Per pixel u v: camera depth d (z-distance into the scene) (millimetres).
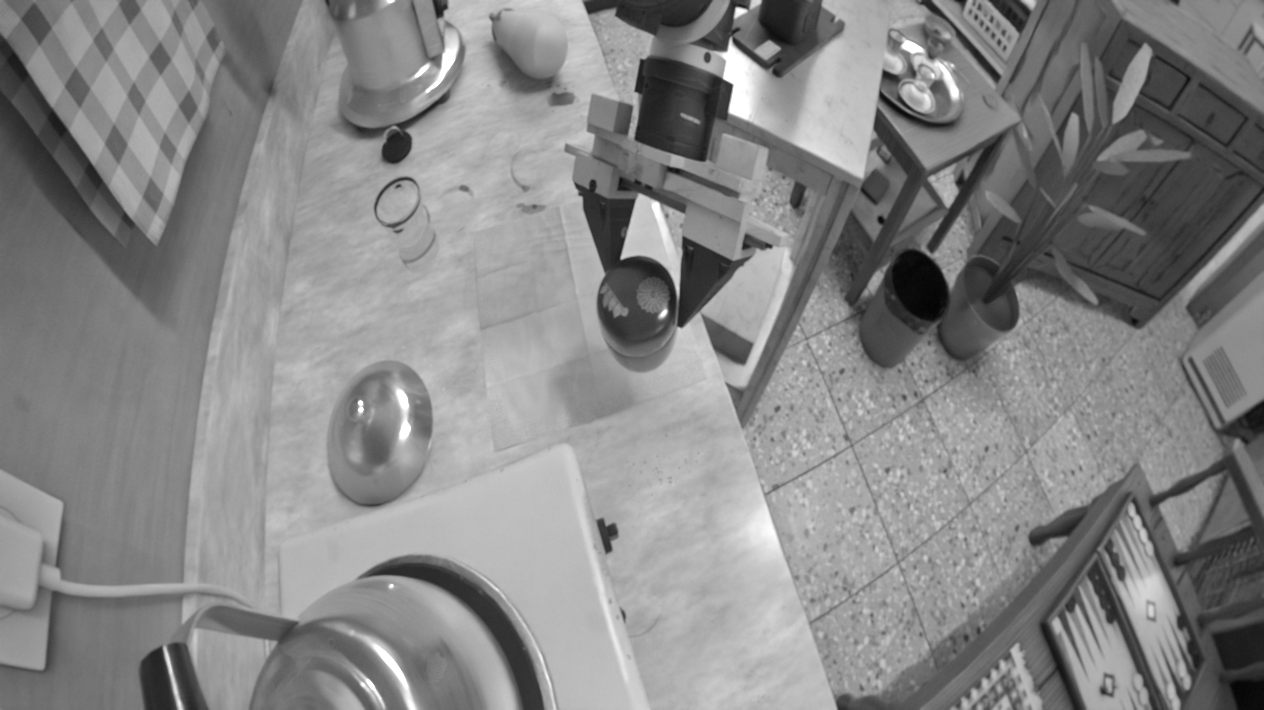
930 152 994
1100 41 837
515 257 495
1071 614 560
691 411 409
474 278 484
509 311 462
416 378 414
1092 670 497
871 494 1117
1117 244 1128
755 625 315
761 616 318
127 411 228
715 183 308
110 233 239
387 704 157
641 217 520
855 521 1083
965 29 2126
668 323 336
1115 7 778
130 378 238
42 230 174
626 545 351
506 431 400
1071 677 492
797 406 1258
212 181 387
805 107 638
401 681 165
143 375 253
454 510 308
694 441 395
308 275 487
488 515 308
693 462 385
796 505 1119
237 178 436
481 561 291
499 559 292
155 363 269
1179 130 811
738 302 1150
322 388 417
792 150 607
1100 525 634
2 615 90
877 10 787
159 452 252
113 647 157
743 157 310
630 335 332
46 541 131
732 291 1167
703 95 311
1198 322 1230
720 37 306
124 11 213
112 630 161
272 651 165
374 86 580
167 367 282
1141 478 660
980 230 1414
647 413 409
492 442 396
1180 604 490
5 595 89
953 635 895
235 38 454
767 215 1608
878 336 1246
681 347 439
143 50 235
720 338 1161
